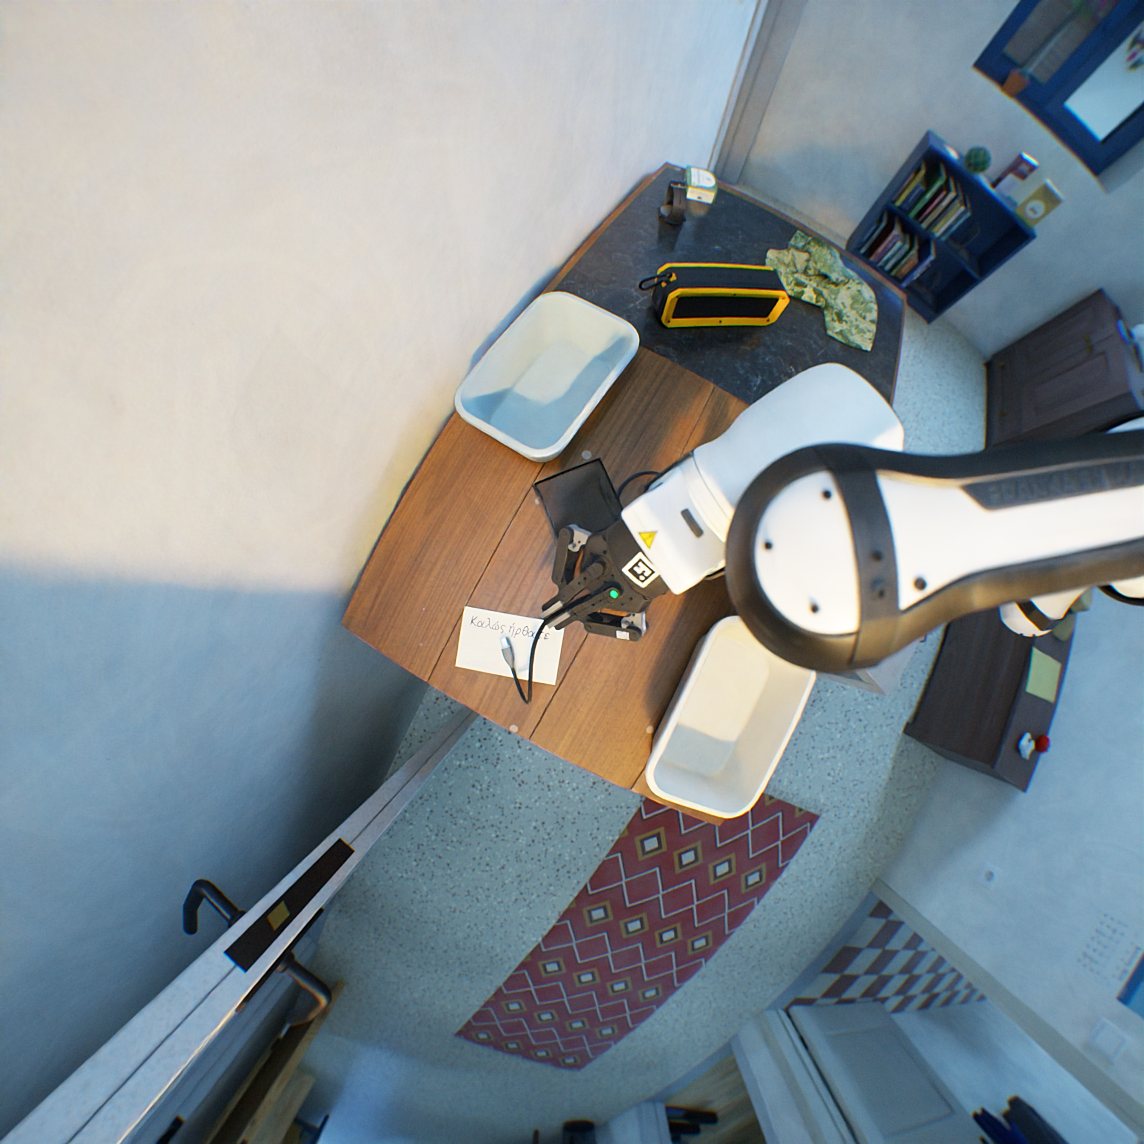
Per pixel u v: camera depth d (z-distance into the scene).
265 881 0.521
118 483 0.136
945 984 1.089
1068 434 0.769
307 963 1.041
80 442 0.101
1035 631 0.282
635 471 0.483
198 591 0.240
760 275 0.413
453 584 0.476
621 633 0.359
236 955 0.138
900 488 0.111
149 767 0.216
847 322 0.490
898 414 1.274
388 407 0.381
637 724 0.467
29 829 0.083
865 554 0.113
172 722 0.242
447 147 0.200
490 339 0.493
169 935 0.238
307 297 0.205
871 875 1.169
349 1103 1.040
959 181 0.630
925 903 0.862
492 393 0.460
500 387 0.466
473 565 0.477
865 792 1.193
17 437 0.063
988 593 0.092
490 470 0.483
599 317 0.420
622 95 0.293
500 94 0.185
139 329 0.105
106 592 0.150
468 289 0.376
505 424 0.483
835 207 1.193
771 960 1.150
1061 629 0.713
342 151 0.137
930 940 0.723
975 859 0.779
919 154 0.605
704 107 0.489
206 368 0.164
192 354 0.148
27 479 0.076
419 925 1.167
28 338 0.050
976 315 1.143
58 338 0.064
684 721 0.464
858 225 1.197
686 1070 1.098
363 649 0.624
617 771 0.464
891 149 0.720
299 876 0.245
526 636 0.472
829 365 0.192
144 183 0.058
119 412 0.118
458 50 0.121
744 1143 1.000
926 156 0.638
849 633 0.123
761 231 0.508
